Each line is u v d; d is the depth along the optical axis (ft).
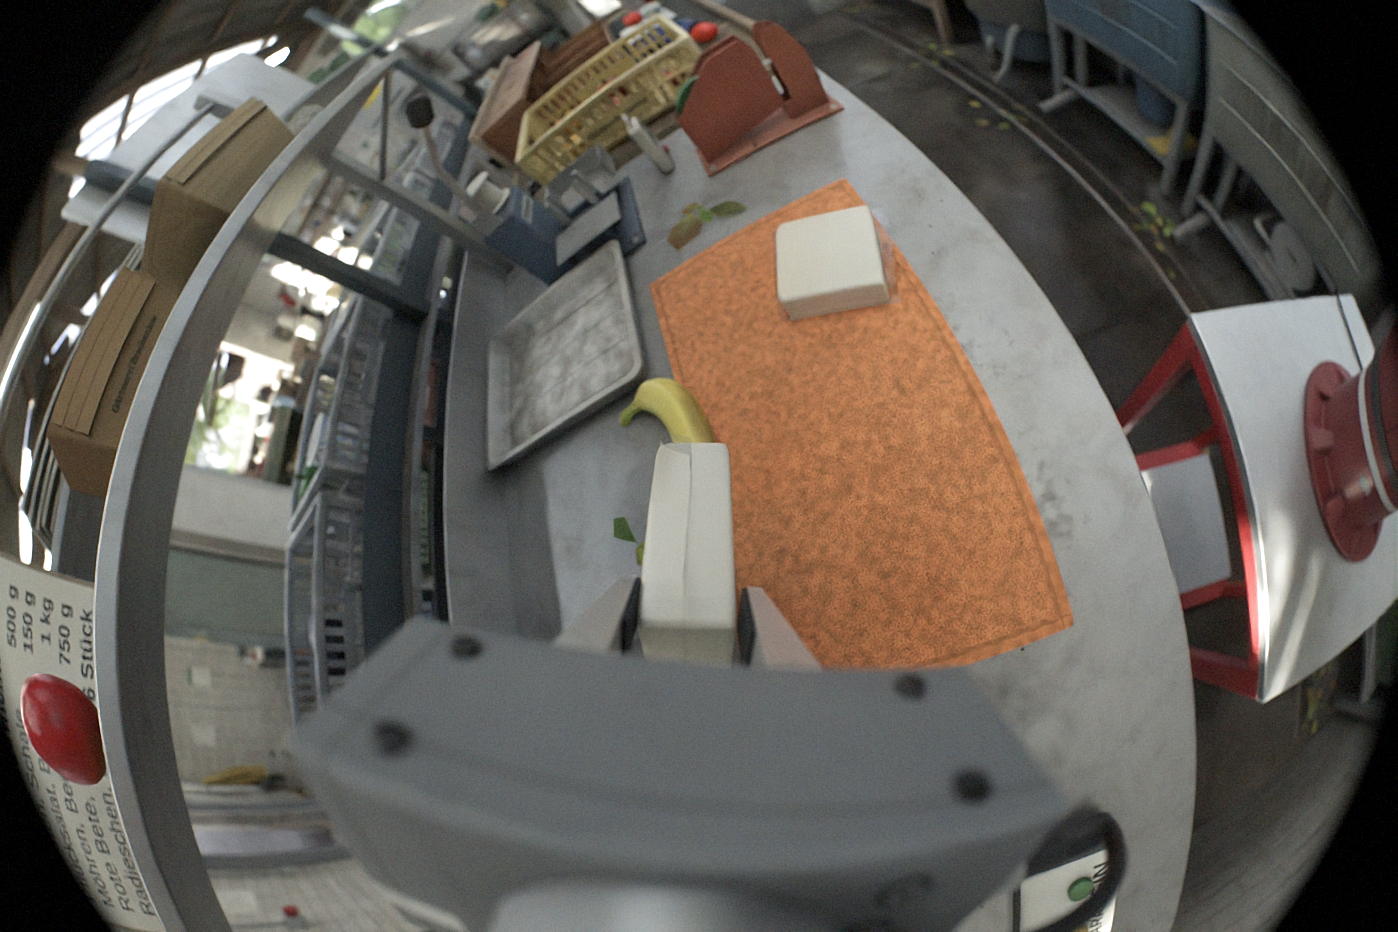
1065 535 0.846
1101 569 0.777
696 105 1.415
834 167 1.387
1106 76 2.430
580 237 1.790
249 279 0.963
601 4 4.924
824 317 1.290
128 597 0.286
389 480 1.766
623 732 0.188
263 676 10.507
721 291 1.523
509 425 2.064
